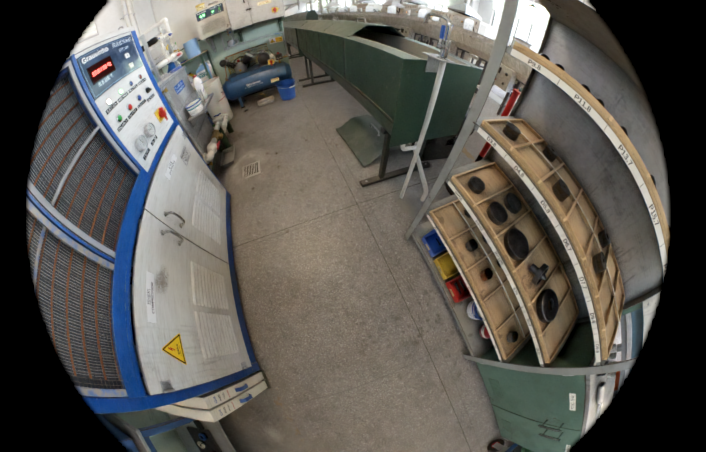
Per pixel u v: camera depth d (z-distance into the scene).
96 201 0.202
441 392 0.654
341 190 1.323
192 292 0.537
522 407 0.275
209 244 0.797
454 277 0.882
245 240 1.138
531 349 0.414
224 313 0.692
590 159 0.224
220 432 0.361
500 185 0.588
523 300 0.380
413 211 1.229
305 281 1.012
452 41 1.851
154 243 0.416
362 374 0.751
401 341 0.835
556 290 0.363
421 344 0.817
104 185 0.219
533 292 0.379
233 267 0.998
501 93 2.747
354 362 0.787
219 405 0.339
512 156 0.340
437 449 0.422
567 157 0.313
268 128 1.769
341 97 2.068
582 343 0.178
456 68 0.564
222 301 0.720
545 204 0.277
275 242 1.132
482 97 0.340
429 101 0.698
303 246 1.118
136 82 0.300
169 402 0.169
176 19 0.756
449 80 0.616
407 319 0.894
